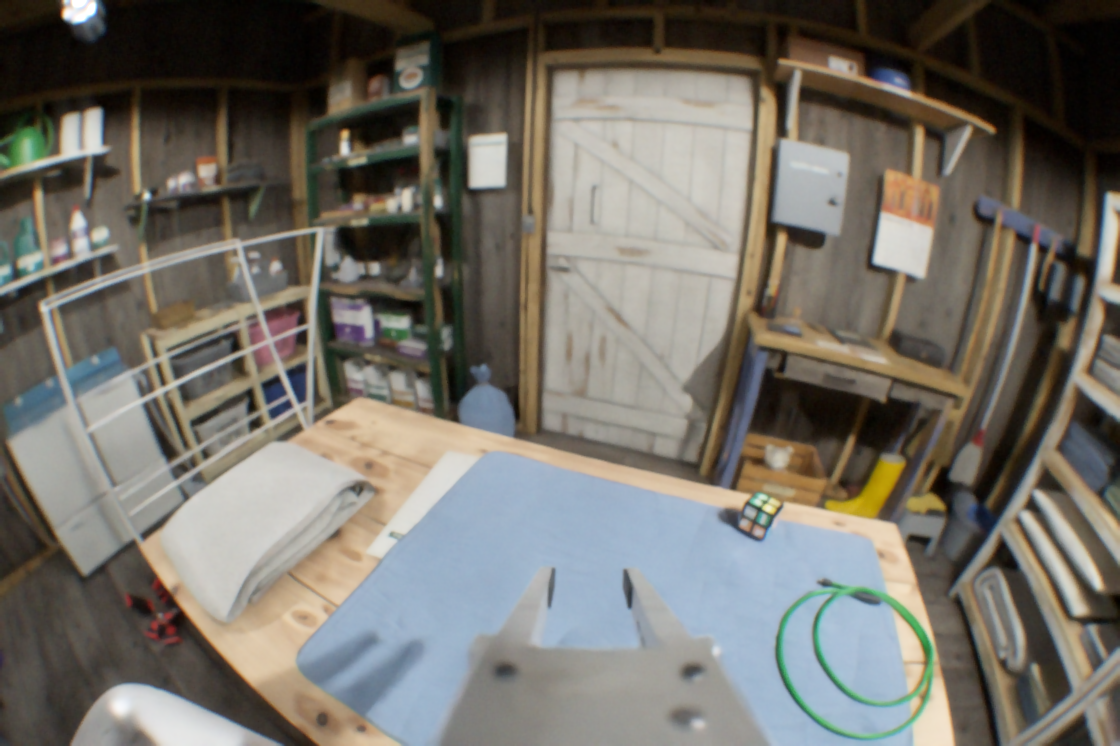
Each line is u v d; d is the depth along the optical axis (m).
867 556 0.506
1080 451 0.649
